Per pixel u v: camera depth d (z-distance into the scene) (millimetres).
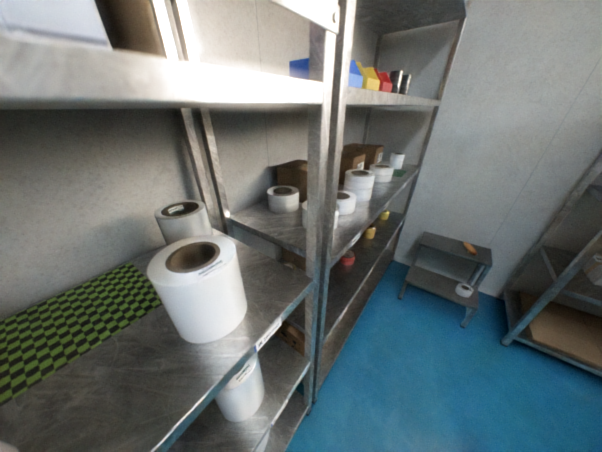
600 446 941
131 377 347
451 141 1470
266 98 242
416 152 1626
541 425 1005
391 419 1032
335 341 1260
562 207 1251
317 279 558
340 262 1252
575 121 1121
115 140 538
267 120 919
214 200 829
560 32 1037
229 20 668
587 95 1066
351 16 322
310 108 349
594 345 1188
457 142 1452
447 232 1734
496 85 1235
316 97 315
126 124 546
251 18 722
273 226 788
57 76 120
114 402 317
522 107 1211
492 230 1543
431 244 1591
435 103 1212
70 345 395
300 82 278
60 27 206
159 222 518
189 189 734
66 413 307
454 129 1433
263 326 425
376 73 665
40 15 197
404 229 1945
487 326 1460
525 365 1238
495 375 1194
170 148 646
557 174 1238
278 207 871
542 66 1111
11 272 467
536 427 999
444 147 1508
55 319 445
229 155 820
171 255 377
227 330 405
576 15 993
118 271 576
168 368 358
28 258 481
